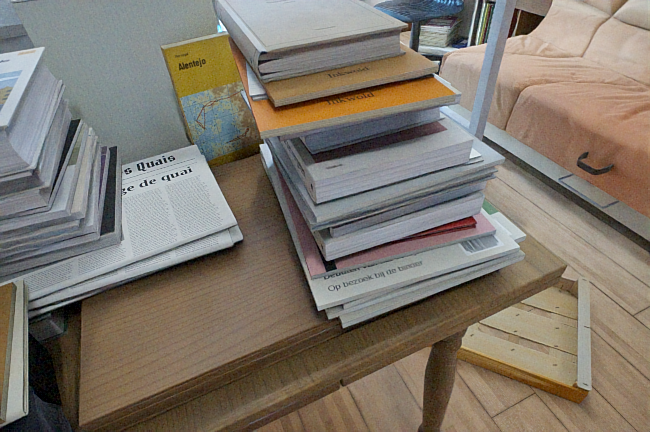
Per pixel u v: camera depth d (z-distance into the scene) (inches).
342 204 12.84
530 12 96.99
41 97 17.09
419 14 88.32
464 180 13.92
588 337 43.47
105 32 21.43
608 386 42.52
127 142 25.48
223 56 22.46
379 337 16.27
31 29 20.14
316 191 12.29
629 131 52.62
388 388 43.53
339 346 16.05
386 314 16.97
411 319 16.84
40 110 16.45
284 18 13.57
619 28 71.95
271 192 21.59
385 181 13.09
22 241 15.28
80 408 13.17
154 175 21.27
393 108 11.24
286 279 16.92
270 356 15.09
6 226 14.62
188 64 21.62
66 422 13.63
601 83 64.68
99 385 13.74
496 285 17.96
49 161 15.65
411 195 13.41
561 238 59.29
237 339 14.84
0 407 11.35
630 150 52.05
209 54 21.97
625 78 65.79
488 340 47.00
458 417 40.89
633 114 56.54
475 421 40.52
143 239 17.47
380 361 16.31
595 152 56.44
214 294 16.50
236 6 15.17
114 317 15.87
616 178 54.98
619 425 39.57
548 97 61.54
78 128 19.55
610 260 55.63
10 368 12.60
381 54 12.77
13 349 13.08
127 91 23.64
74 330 17.25
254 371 15.26
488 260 15.49
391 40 12.60
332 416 41.57
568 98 59.91
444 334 17.35
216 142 25.16
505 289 17.77
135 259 16.68
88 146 19.22
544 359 44.89
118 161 21.64
